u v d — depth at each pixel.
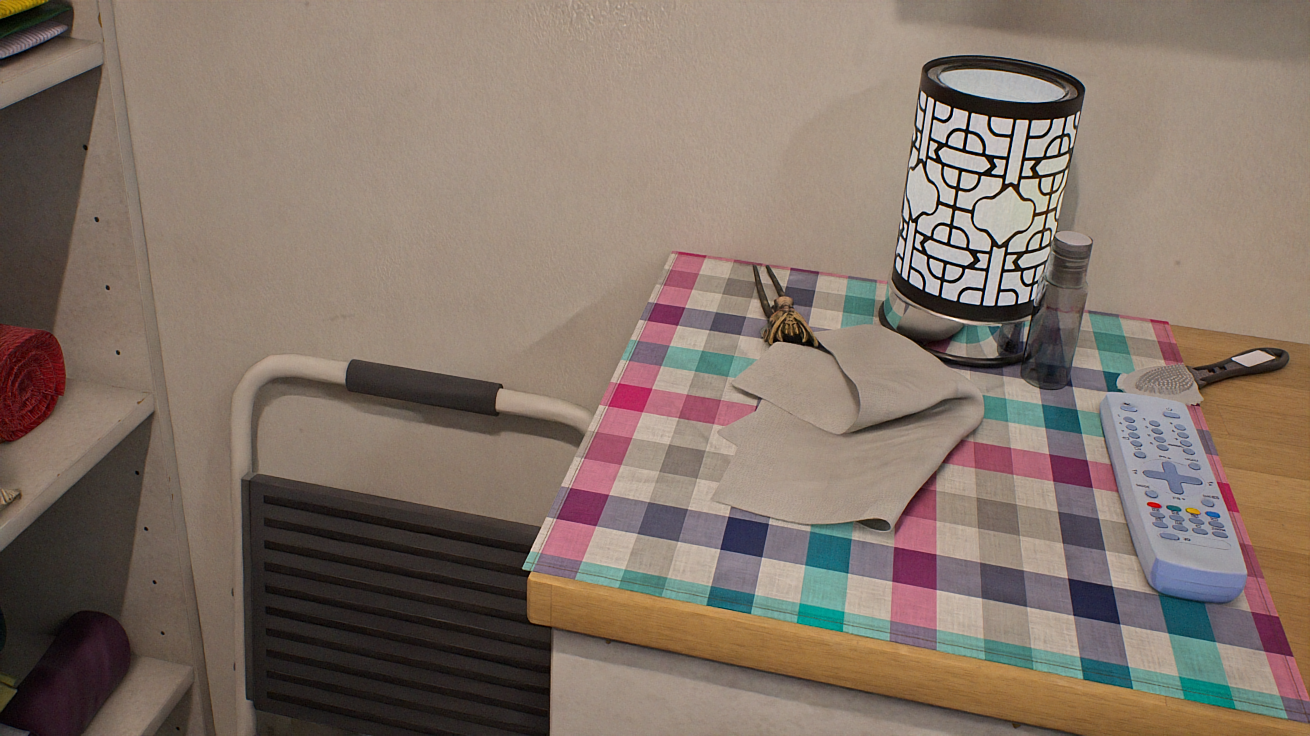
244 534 1.193
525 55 0.996
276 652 1.211
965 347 0.875
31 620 1.389
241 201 1.116
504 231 1.067
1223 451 0.799
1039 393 0.852
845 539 0.695
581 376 1.110
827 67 0.944
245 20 1.040
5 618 1.397
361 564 1.161
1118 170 0.926
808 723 0.666
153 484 1.259
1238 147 0.899
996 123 0.808
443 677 1.178
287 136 1.077
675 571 0.662
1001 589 0.663
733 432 0.786
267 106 1.069
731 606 0.639
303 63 1.044
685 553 0.676
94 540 1.312
